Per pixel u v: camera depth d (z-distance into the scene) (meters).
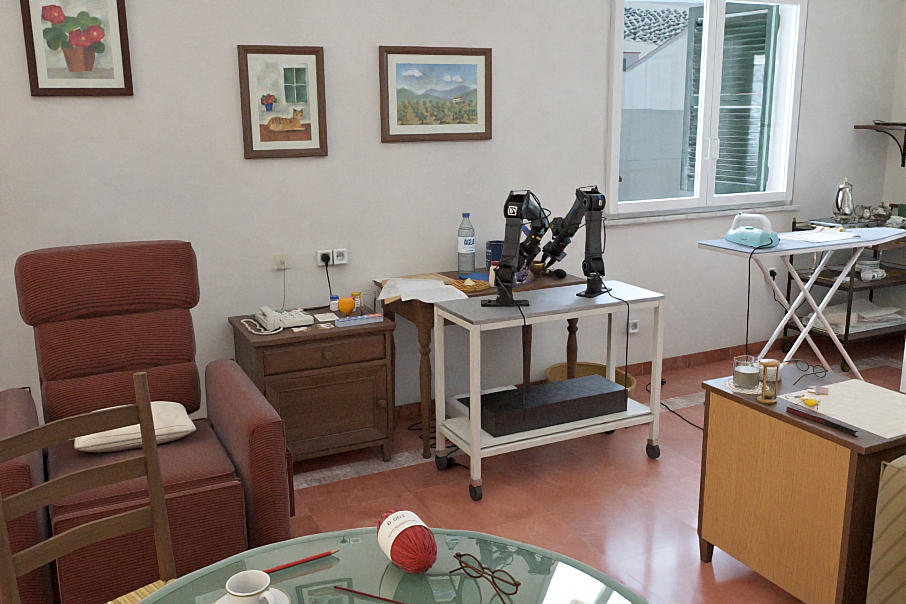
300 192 3.638
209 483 2.444
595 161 4.292
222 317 3.593
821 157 5.009
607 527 3.009
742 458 2.549
